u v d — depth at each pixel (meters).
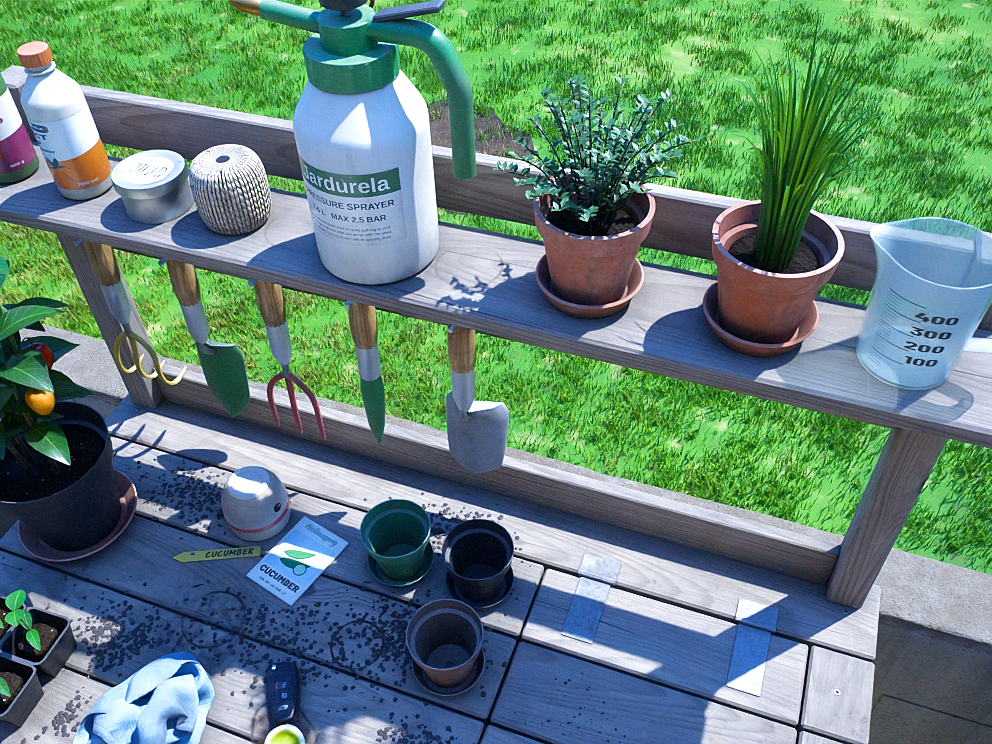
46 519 1.140
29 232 3.141
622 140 0.711
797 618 1.126
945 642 1.199
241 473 1.216
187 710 1.026
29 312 0.976
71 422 1.227
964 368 0.759
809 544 1.120
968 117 3.494
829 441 2.380
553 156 3.392
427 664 1.090
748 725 1.033
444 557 1.117
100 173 0.966
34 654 1.070
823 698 1.052
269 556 1.210
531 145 3.473
